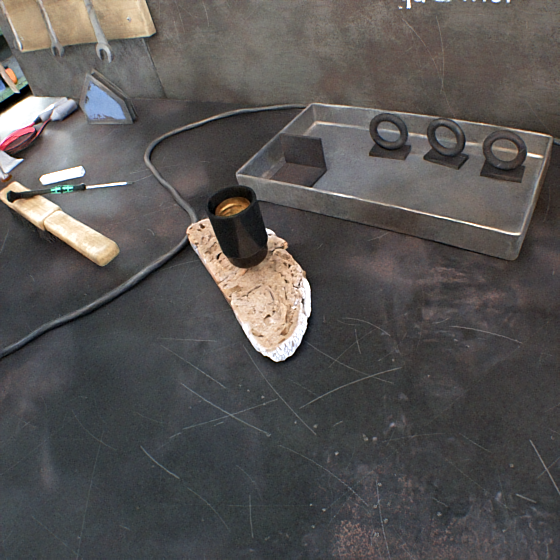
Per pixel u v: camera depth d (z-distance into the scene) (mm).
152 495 295
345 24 553
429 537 242
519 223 387
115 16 725
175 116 700
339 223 442
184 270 444
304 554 251
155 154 624
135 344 392
